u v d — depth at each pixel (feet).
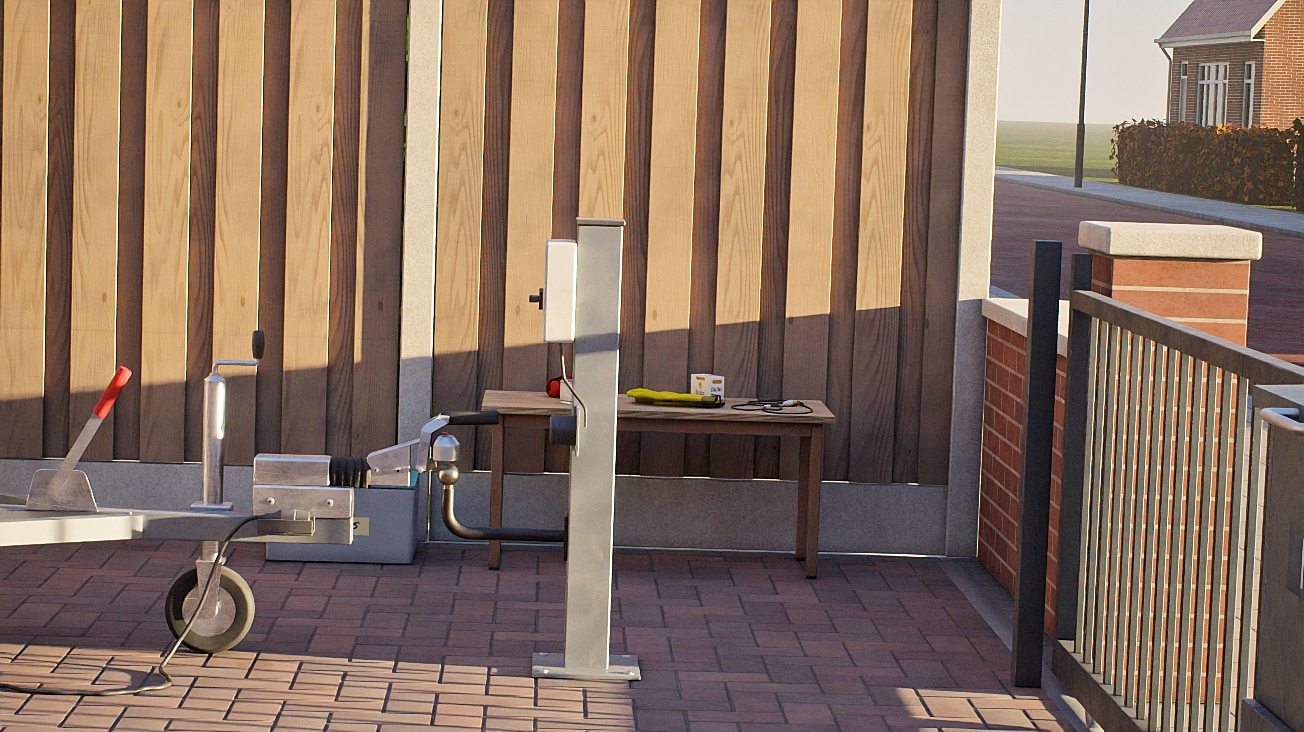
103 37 26.595
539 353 27.012
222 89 26.677
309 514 20.883
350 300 26.962
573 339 20.843
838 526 27.275
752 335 27.065
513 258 26.919
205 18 26.669
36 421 26.908
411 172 26.738
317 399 26.980
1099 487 19.861
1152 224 21.304
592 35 26.748
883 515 27.280
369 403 27.001
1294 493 9.664
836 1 26.797
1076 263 20.593
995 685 21.252
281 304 26.943
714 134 26.933
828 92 26.874
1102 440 20.711
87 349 26.861
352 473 21.039
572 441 20.754
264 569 25.233
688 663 21.683
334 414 27.058
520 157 26.832
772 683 21.046
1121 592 18.833
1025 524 21.093
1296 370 14.612
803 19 26.802
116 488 27.004
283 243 26.890
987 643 22.918
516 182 26.853
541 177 26.857
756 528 27.250
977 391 27.117
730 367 27.087
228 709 19.572
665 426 25.542
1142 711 18.175
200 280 26.896
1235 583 15.910
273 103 26.764
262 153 26.805
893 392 27.163
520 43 26.732
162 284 26.828
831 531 27.278
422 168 26.738
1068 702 20.623
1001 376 26.152
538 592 24.593
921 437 27.212
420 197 26.763
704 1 26.813
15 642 21.590
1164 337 17.540
